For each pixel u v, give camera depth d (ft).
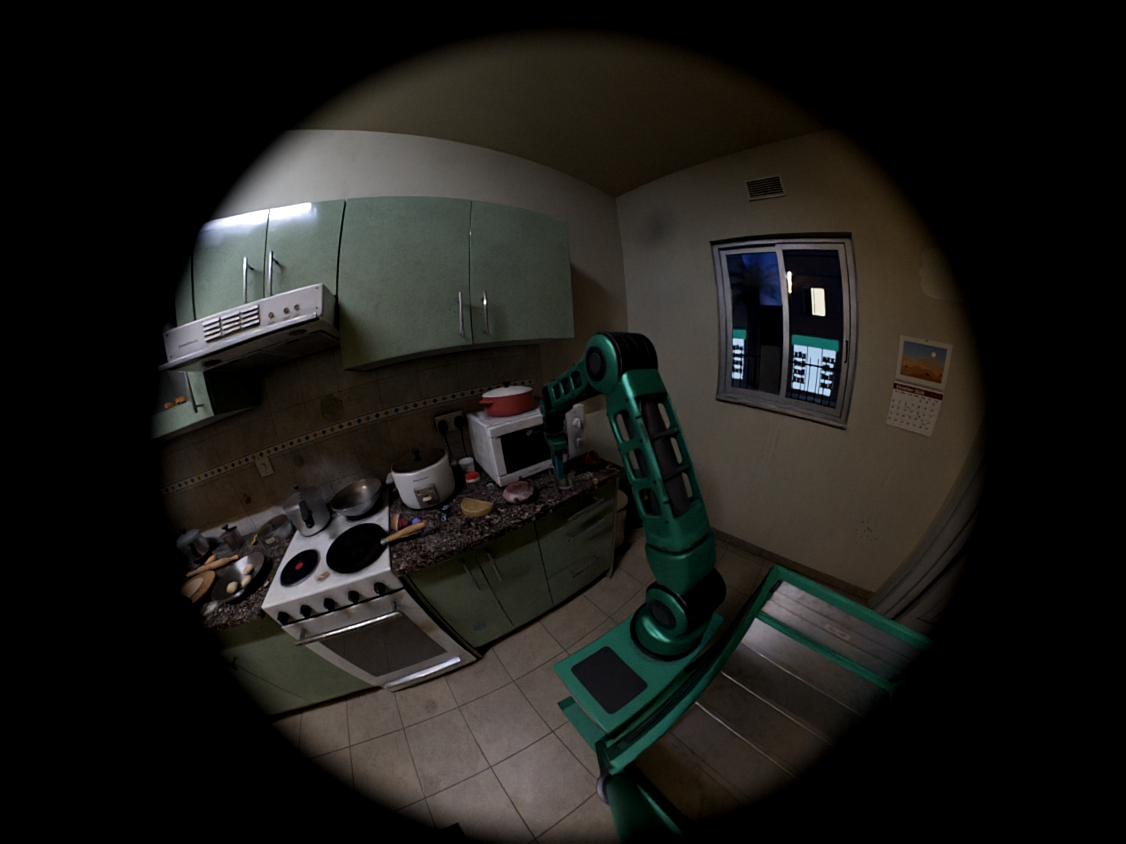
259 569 0.816
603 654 1.205
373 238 1.307
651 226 4.002
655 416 1.131
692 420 5.066
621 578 4.411
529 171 2.747
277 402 1.516
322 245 0.949
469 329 2.439
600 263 4.618
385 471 2.938
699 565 0.953
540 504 2.653
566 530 3.086
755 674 0.645
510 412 3.068
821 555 2.728
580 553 3.447
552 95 1.017
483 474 3.400
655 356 1.175
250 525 1.192
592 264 4.490
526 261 2.588
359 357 1.697
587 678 1.021
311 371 1.835
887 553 1.420
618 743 0.471
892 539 1.379
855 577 1.940
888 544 1.436
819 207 1.216
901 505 1.304
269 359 1.089
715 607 0.928
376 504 2.456
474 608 2.357
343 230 1.032
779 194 1.596
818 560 2.777
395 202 1.249
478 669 2.389
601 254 4.559
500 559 2.475
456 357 3.332
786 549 3.483
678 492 1.062
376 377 2.576
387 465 2.949
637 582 4.248
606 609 3.697
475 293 2.338
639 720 1.292
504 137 1.826
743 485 4.315
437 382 3.238
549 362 4.512
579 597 4.029
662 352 5.185
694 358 4.588
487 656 2.669
